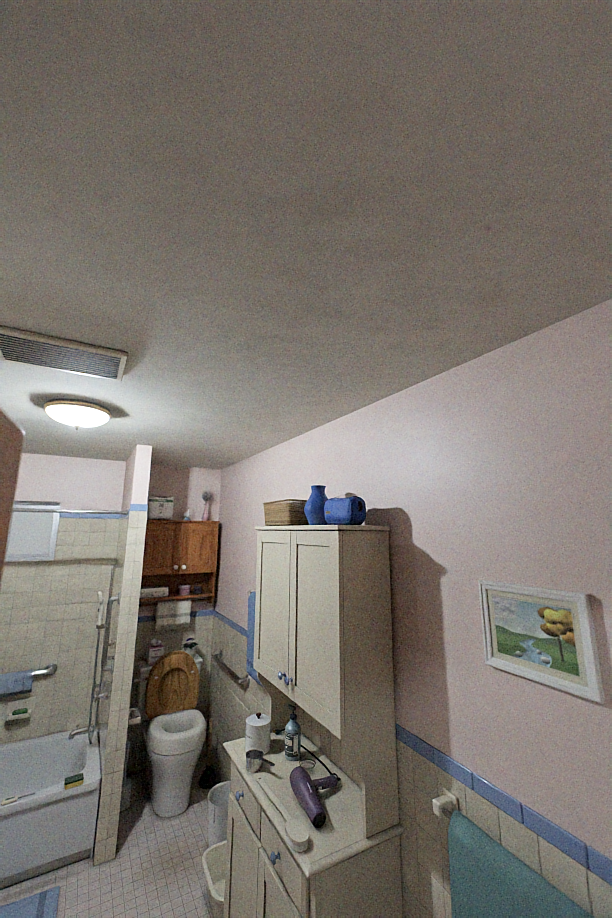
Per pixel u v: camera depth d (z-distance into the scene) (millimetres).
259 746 1800
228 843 1775
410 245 805
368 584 1499
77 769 2665
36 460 3070
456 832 1113
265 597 1998
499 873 998
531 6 444
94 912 1953
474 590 1236
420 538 1455
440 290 953
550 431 1081
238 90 527
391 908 1324
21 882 2117
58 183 671
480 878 1037
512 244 801
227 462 3381
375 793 1366
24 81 522
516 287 940
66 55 493
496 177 652
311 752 1812
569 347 1060
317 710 1473
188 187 675
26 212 733
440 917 1225
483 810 1136
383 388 1605
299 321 1098
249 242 800
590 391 1004
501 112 553
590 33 468
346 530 1492
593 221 743
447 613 1316
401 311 1044
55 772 2716
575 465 1016
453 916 1091
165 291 967
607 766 898
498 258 842
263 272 892
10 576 2870
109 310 1053
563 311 1041
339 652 1389
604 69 503
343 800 1504
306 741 1917
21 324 1132
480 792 1144
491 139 590
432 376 1477
